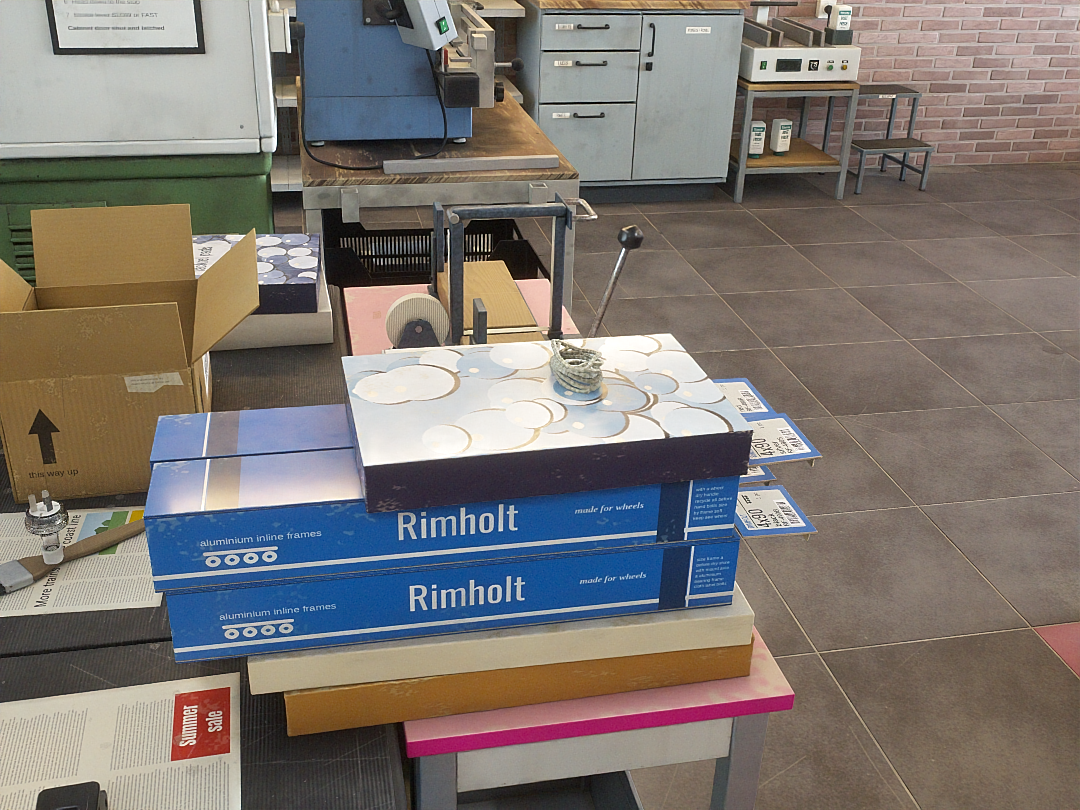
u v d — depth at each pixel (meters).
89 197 2.480
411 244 3.602
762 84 5.024
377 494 0.887
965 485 2.966
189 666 1.074
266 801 0.928
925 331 3.908
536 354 1.070
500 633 1.000
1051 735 2.134
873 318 4.002
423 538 0.944
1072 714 2.188
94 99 2.349
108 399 1.289
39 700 1.026
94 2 2.260
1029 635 2.405
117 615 1.140
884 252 4.660
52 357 1.239
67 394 1.275
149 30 2.303
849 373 3.578
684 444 0.936
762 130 5.214
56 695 1.033
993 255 4.666
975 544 2.715
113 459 1.324
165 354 1.271
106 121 2.373
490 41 2.661
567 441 0.918
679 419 0.958
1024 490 2.952
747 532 1.021
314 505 0.909
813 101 5.667
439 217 1.874
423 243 3.874
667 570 1.013
